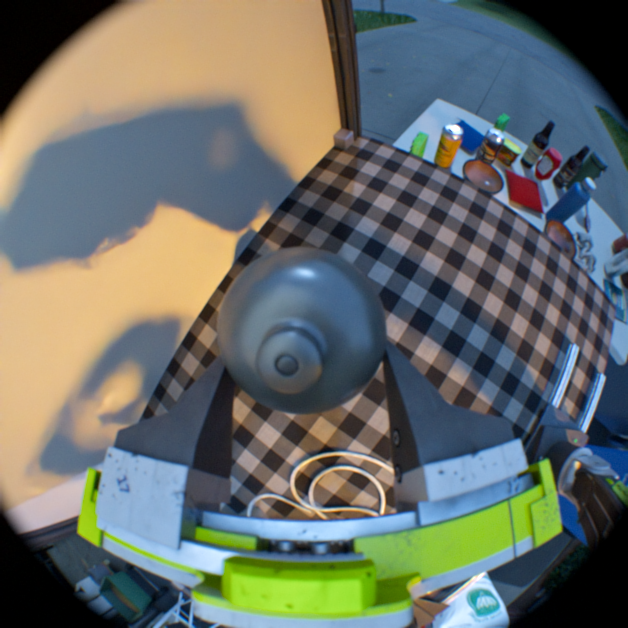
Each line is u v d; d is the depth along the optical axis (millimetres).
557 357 337
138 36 93
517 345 364
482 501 51
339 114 457
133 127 175
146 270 318
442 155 583
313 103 375
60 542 1340
